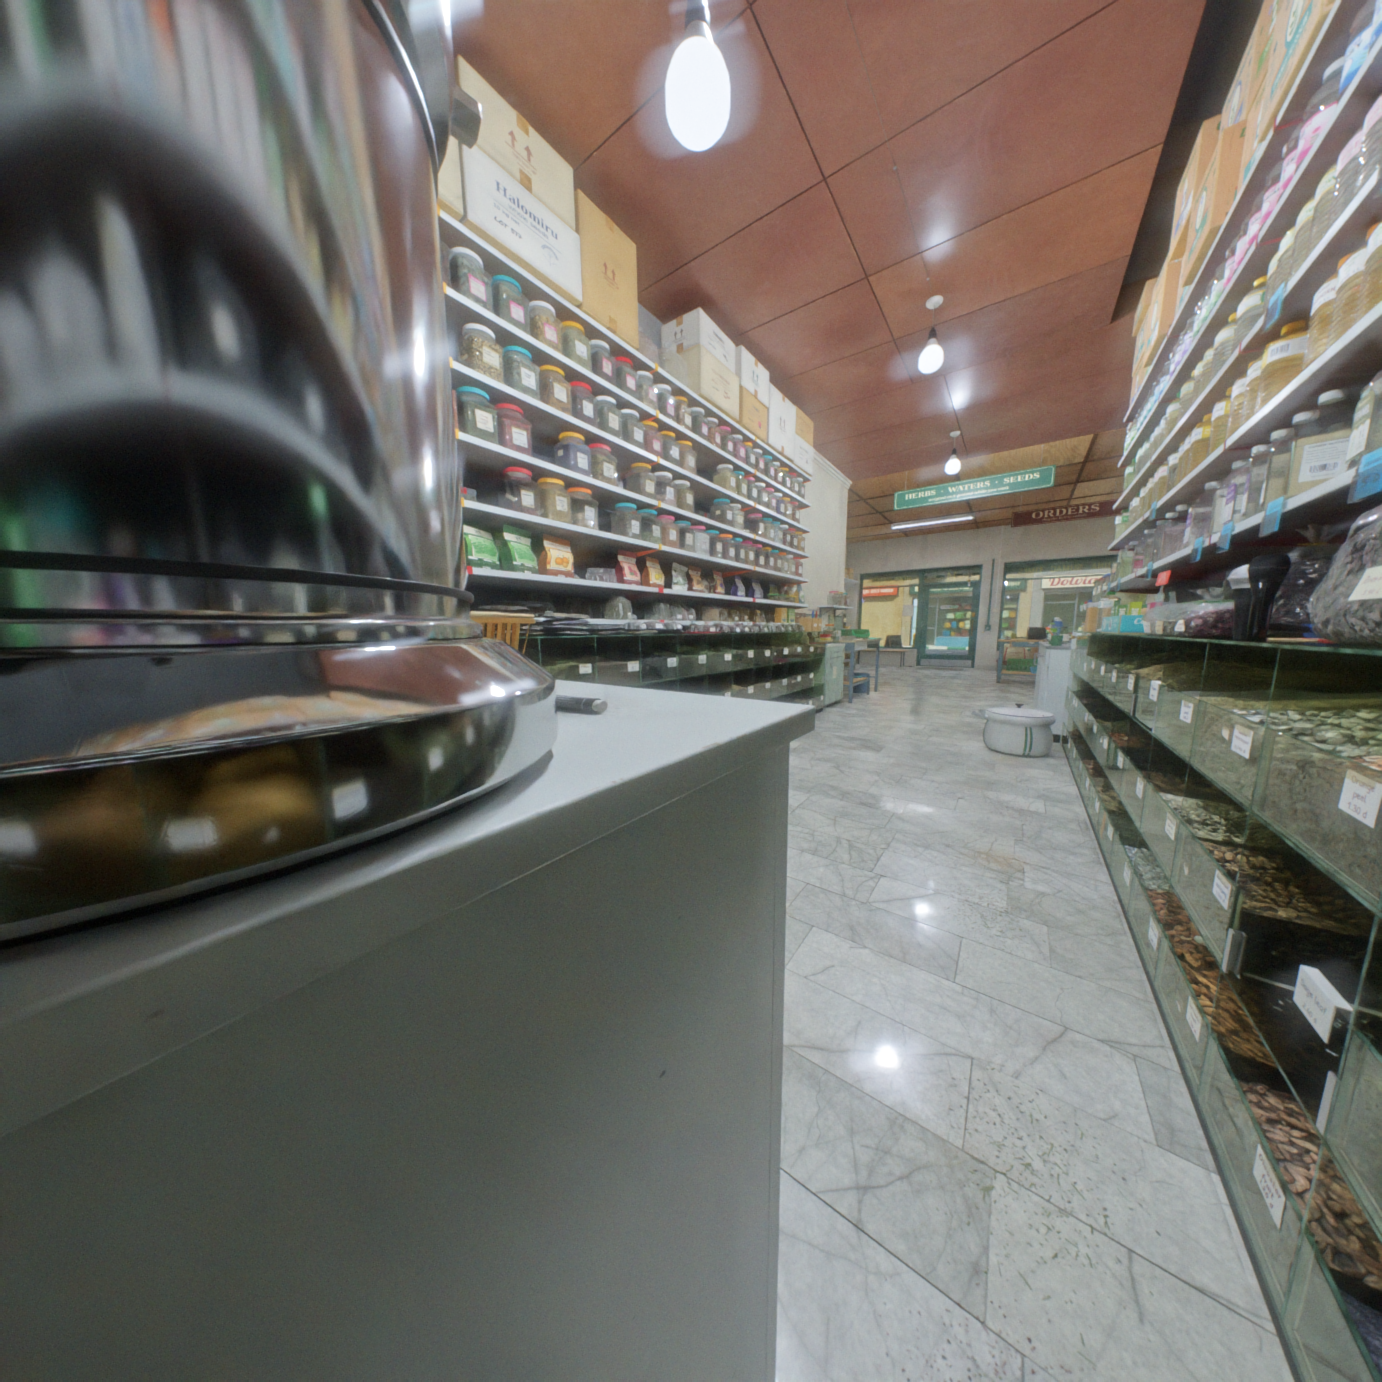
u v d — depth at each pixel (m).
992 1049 0.820
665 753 0.178
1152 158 1.721
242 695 0.083
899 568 8.963
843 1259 0.548
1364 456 0.680
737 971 0.252
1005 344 2.846
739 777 0.236
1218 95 2.110
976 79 1.470
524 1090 0.139
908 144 1.668
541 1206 0.148
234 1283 0.087
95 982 0.063
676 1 1.284
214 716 0.078
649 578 2.443
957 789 2.141
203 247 0.088
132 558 0.084
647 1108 0.192
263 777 0.079
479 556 1.618
